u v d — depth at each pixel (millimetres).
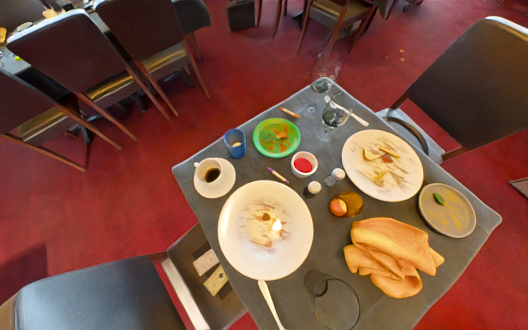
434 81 716
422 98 786
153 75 1287
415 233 380
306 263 433
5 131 978
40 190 1440
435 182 483
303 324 381
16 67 952
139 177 1413
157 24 1035
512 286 919
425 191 469
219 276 657
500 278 941
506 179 1173
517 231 1032
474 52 576
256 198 473
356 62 1793
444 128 754
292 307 396
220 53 2025
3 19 1192
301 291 408
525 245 996
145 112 1717
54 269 1159
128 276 491
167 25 1076
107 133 1645
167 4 981
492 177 1188
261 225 469
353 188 501
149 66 1270
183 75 1837
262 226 467
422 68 1696
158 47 1154
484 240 411
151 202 1315
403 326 358
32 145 1128
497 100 567
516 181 1108
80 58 935
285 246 422
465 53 598
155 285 549
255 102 1651
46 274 1149
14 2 1167
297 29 2125
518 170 1192
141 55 1130
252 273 391
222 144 593
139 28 996
